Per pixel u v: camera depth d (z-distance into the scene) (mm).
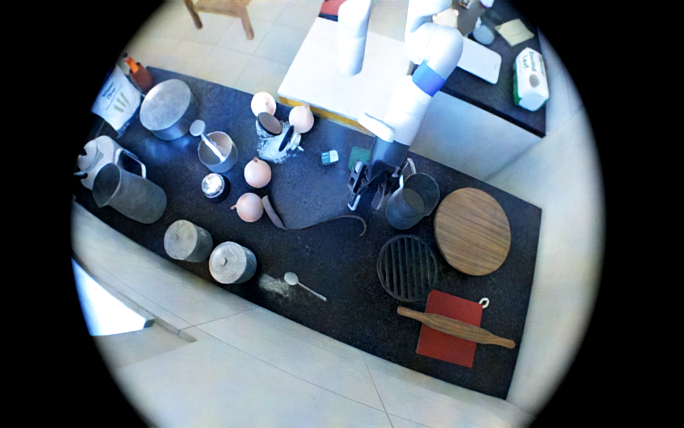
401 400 370
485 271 654
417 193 684
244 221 706
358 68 782
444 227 680
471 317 646
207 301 472
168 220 701
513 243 711
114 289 297
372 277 679
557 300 569
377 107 776
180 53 1914
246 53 1914
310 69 806
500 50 899
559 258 609
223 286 663
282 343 427
